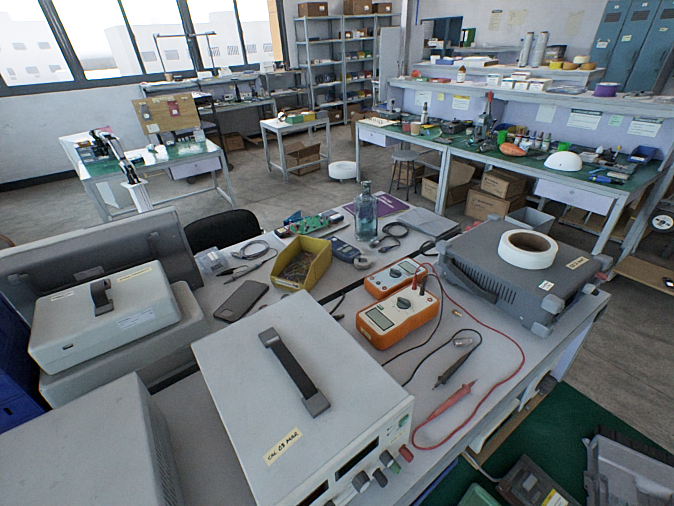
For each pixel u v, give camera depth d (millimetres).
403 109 4013
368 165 4817
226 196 3724
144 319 580
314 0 5872
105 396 460
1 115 4294
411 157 3535
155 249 753
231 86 5642
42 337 521
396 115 3816
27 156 4600
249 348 516
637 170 2243
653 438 1565
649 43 4258
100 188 4042
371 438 403
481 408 563
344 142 5856
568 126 2755
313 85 6159
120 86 4839
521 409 878
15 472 386
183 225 3551
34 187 4710
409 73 4121
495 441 824
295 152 4738
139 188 2853
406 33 3751
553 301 612
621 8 4351
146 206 2947
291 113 6059
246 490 480
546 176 2330
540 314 643
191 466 511
